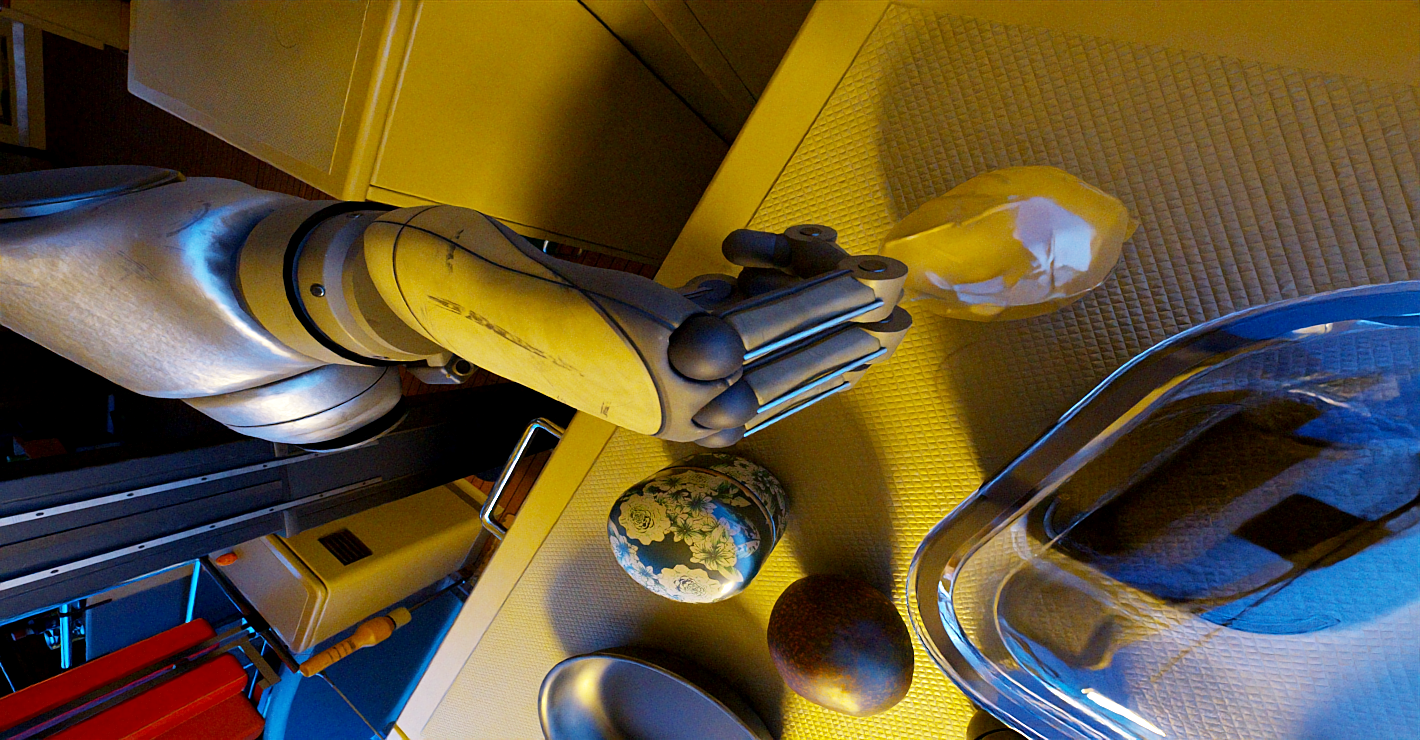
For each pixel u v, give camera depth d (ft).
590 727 1.174
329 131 1.431
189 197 0.376
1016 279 0.524
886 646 0.652
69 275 0.351
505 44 1.518
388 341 0.408
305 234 0.369
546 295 0.307
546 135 1.861
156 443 1.923
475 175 1.748
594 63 1.805
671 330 0.285
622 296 0.291
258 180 7.333
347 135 1.404
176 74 1.791
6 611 1.521
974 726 0.739
